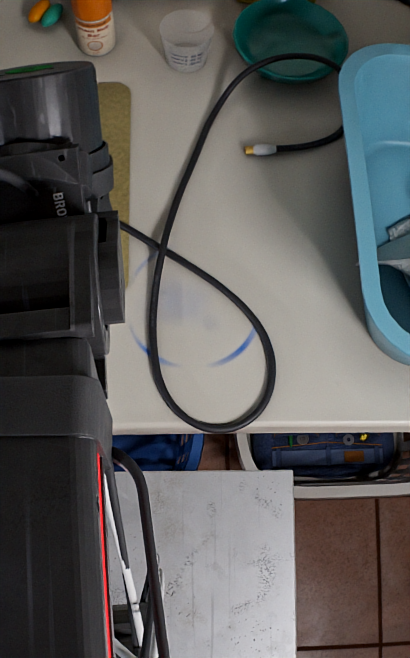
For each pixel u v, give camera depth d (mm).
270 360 702
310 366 708
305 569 1582
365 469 1574
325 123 749
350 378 706
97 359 322
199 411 701
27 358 271
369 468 1574
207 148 744
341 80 615
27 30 771
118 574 647
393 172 736
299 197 735
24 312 273
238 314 716
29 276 282
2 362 271
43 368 269
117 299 298
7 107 300
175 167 740
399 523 1596
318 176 739
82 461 257
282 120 749
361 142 604
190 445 1370
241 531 652
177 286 720
